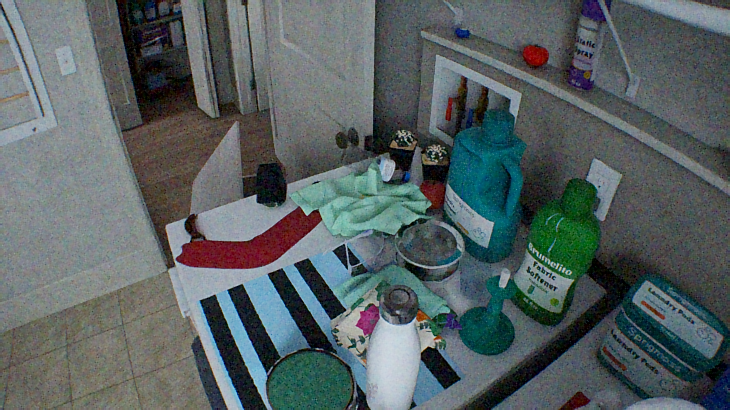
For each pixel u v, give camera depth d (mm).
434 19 1155
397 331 452
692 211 593
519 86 858
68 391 1479
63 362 1591
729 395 489
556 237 617
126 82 3203
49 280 1728
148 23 3599
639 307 555
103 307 1879
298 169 2005
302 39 1482
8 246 1517
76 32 1271
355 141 1348
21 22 1132
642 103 709
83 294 1873
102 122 1525
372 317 710
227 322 714
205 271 811
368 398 564
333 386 571
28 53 1197
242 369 638
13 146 1341
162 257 2067
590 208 582
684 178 592
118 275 1948
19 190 1440
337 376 584
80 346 1676
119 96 3238
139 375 1602
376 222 846
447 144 1147
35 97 1275
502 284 624
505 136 728
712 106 582
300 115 1748
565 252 613
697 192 576
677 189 609
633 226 714
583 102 717
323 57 1389
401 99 1445
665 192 633
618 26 692
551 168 857
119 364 1630
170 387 1573
